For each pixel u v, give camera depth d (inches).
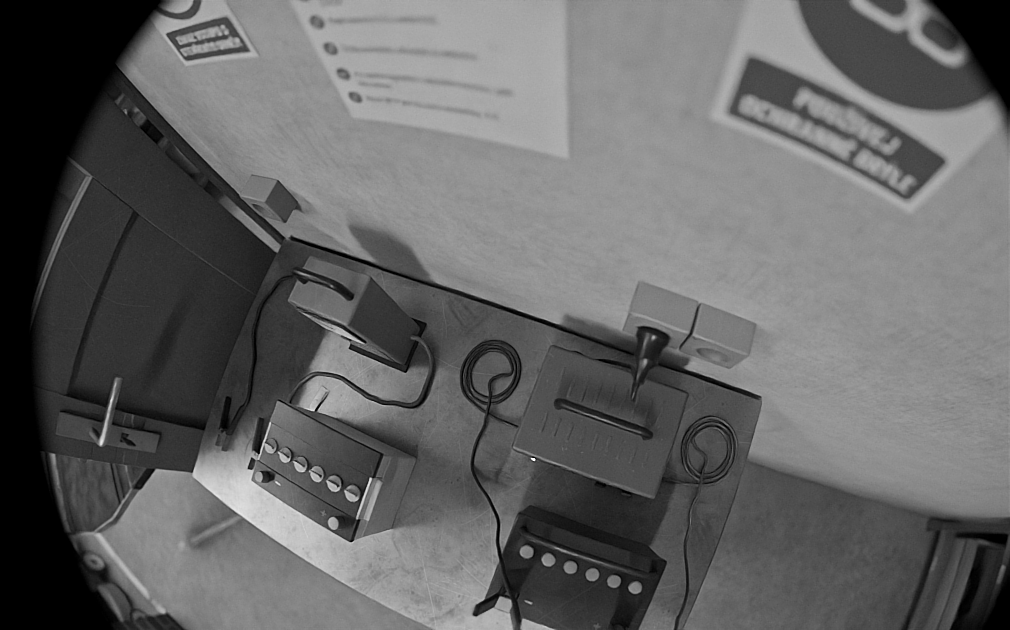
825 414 26.76
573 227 17.52
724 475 26.79
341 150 17.23
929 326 12.62
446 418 28.68
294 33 10.25
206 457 28.50
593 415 22.26
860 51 5.74
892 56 5.37
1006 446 17.34
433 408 28.87
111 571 53.77
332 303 21.44
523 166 14.67
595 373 24.28
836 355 18.40
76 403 17.67
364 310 22.21
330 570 26.28
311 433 22.56
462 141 14.31
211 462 28.39
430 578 26.09
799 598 51.26
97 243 17.30
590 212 16.02
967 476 25.96
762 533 54.30
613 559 20.67
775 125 8.79
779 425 33.82
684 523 26.35
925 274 10.48
